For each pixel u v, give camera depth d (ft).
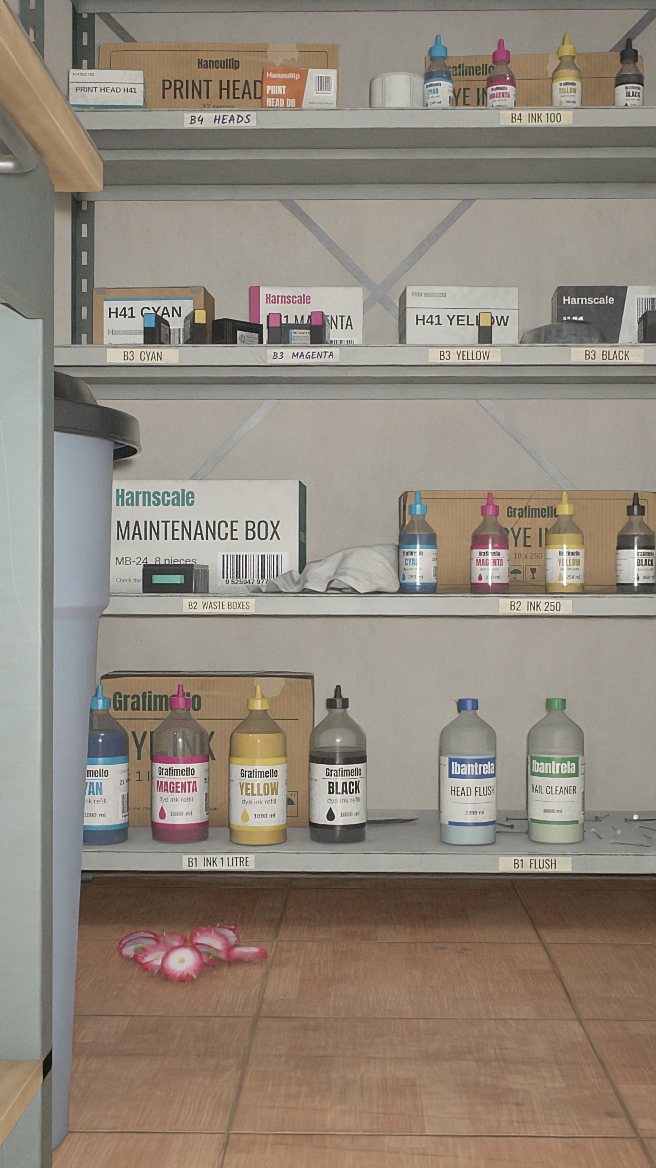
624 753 9.090
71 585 4.538
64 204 9.180
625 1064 5.573
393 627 9.125
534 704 9.103
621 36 9.103
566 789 7.779
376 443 9.131
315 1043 5.822
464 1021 6.119
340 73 9.143
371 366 8.273
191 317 7.753
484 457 9.115
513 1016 6.192
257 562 8.377
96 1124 4.943
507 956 7.193
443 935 7.623
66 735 4.612
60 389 4.549
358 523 9.132
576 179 8.906
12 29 2.767
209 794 8.329
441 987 6.636
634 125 7.575
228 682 8.329
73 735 4.661
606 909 8.242
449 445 9.120
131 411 9.166
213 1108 5.097
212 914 8.099
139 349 7.629
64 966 4.680
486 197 8.997
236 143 8.193
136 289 8.432
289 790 8.327
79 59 9.072
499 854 7.582
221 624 9.150
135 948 6.979
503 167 8.654
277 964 7.034
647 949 7.337
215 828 8.288
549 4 8.991
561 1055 5.679
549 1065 5.560
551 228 9.110
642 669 9.089
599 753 9.093
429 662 9.119
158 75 8.269
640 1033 5.960
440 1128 4.913
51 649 3.605
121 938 7.545
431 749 9.117
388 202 9.133
